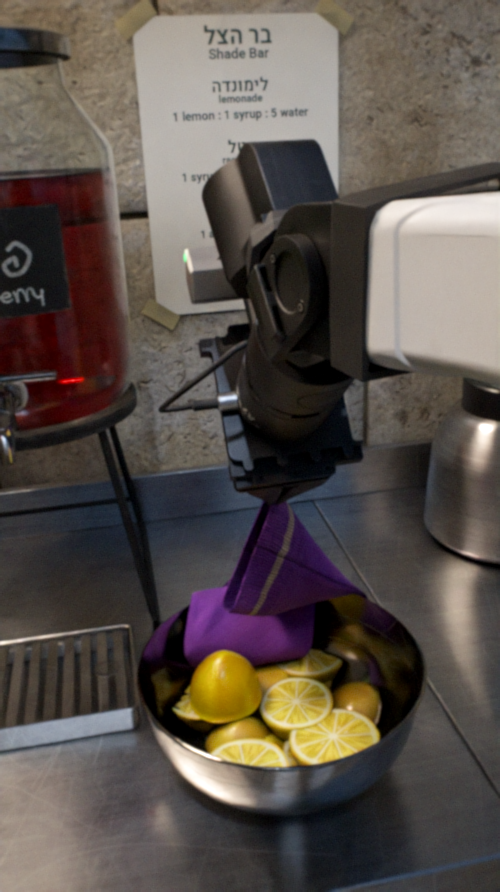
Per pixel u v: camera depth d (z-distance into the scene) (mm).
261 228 334
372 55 797
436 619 708
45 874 477
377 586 764
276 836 496
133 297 840
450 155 851
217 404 438
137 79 760
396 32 793
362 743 517
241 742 523
